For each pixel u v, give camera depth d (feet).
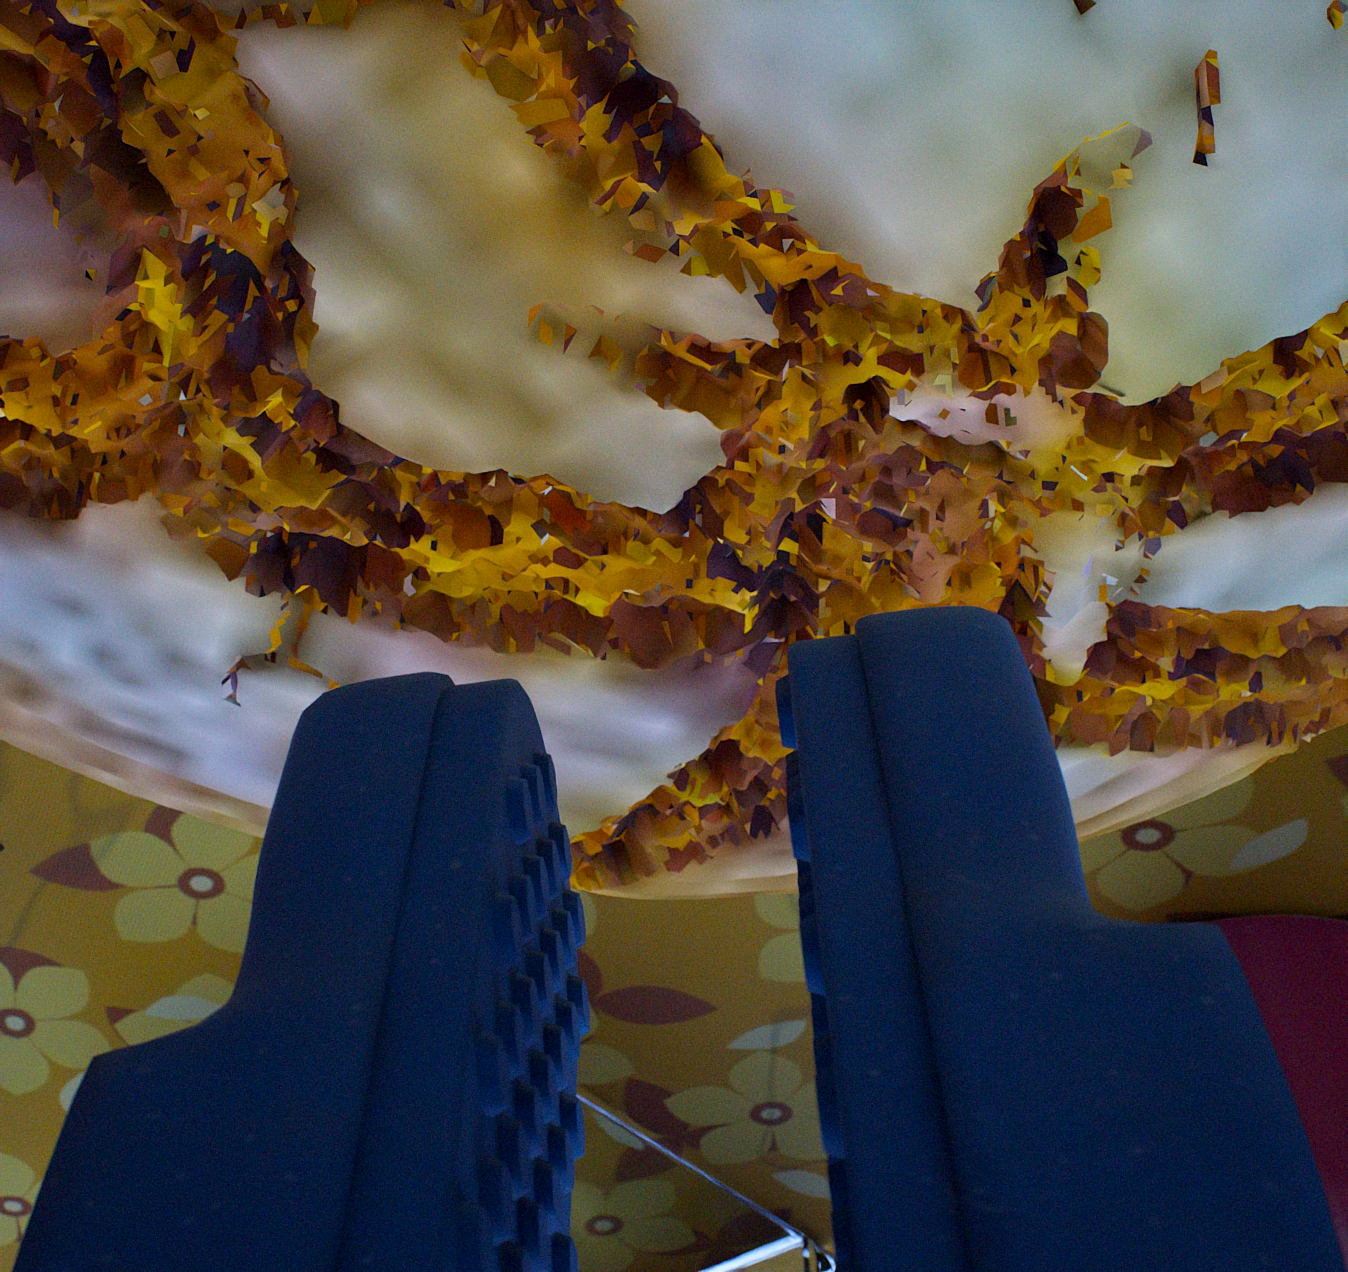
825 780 0.265
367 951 0.246
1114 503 0.647
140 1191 0.213
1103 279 0.567
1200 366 0.595
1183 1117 0.201
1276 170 0.549
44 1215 0.214
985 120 0.529
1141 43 0.518
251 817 0.820
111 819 1.124
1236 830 1.127
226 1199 0.209
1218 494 0.646
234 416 0.613
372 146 0.533
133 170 0.564
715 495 0.641
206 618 0.681
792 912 1.182
